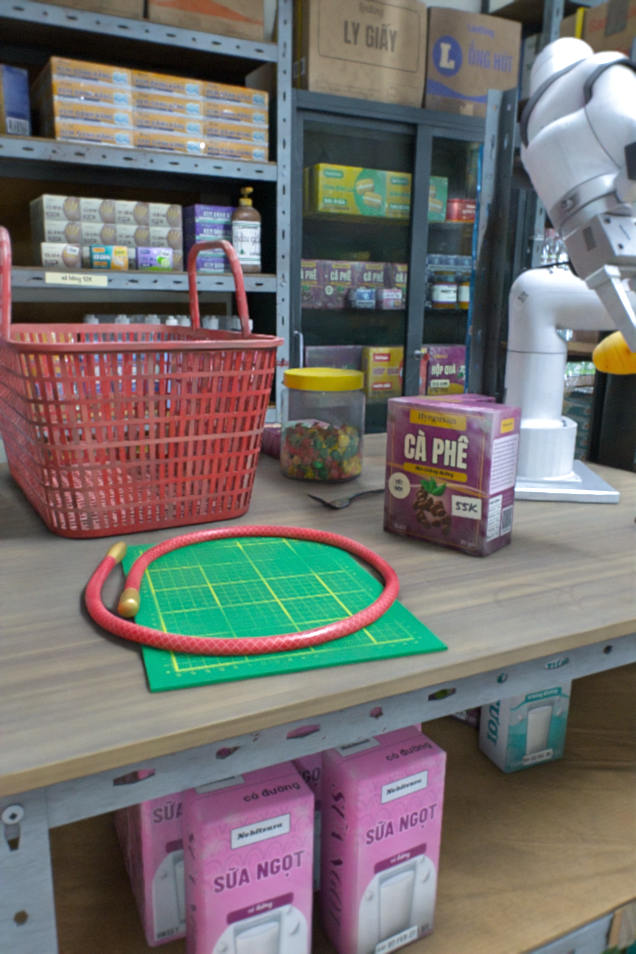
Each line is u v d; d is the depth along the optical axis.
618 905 0.746
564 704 0.956
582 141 0.735
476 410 0.745
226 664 0.529
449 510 0.784
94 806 0.456
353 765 0.637
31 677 0.514
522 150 0.989
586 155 0.738
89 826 0.840
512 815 0.871
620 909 0.740
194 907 0.609
